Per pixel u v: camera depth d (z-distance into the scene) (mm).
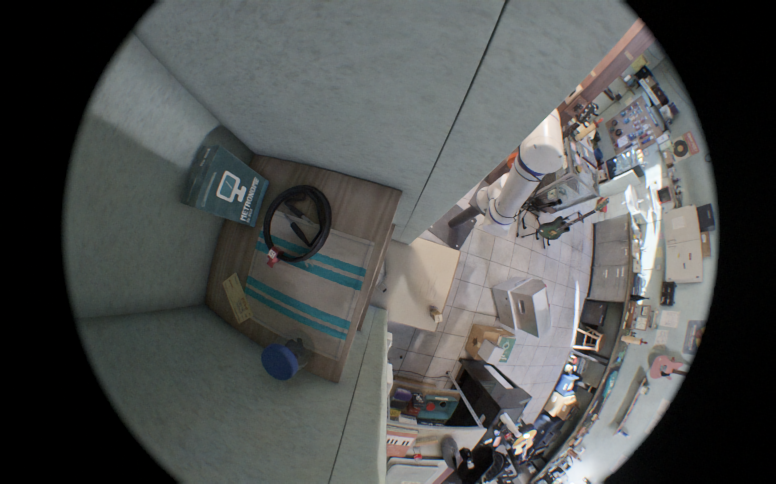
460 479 589
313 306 308
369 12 64
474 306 1786
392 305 1031
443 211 385
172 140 148
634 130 1103
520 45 56
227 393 134
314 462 96
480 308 1782
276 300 307
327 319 304
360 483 81
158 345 106
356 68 115
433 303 1034
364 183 350
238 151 315
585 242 1924
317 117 195
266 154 357
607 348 1198
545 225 1598
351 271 321
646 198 1054
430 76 108
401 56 96
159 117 104
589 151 1161
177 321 183
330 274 319
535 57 58
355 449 137
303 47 95
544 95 79
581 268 1853
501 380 1603
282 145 294
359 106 163
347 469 100
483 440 702
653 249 878
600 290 1518
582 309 1735
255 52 94
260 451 79
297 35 82
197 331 205
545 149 325
